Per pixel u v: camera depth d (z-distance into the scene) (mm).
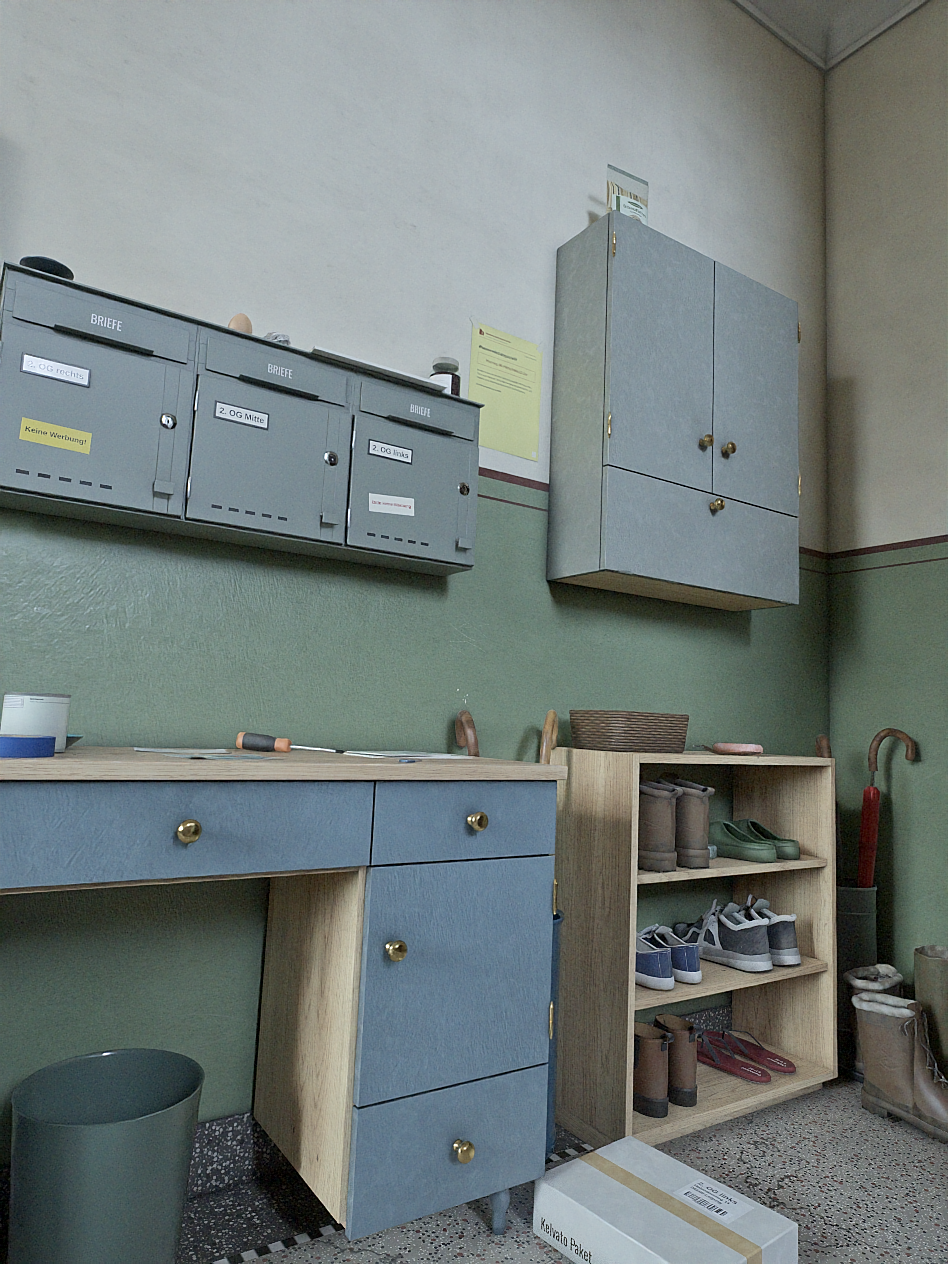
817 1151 1709
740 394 2141
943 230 2457
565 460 1989
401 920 1269
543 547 2010
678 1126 1691
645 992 1726
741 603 2224
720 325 2118
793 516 2235
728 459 2095
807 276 2719
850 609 2579
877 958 2396
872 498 2558
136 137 1545
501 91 2048
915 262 2520
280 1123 1404
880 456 2550
